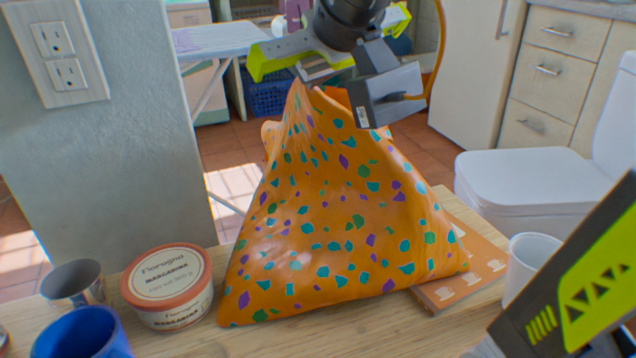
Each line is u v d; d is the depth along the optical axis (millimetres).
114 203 594
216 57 1096
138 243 643
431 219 503
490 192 1220
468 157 1400
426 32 3344
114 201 592
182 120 568
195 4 2317
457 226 641
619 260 169
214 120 2714
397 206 501
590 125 1580
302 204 587
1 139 497
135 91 525
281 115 2876
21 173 525
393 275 491
